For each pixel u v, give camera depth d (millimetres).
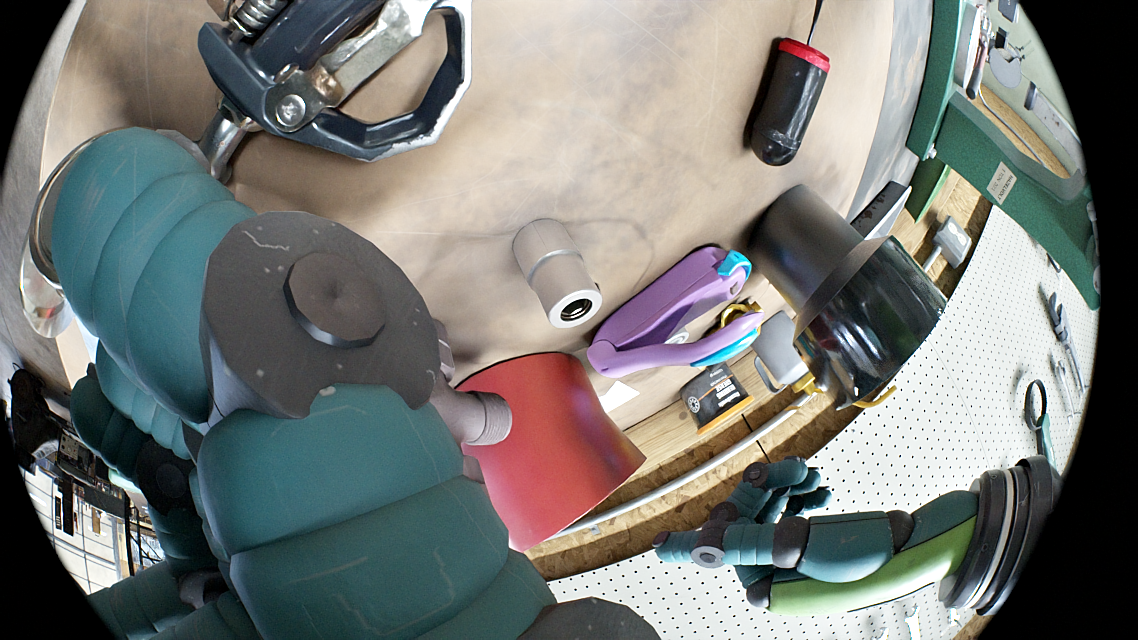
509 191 108
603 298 181
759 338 403
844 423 378
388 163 84
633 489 517
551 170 107
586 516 525
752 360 510
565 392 185
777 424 438
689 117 107
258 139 59
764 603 63
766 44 86
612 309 194
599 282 167
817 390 334
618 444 169
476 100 80
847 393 120
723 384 420
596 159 110
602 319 199
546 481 145
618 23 73
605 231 140
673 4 70
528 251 115
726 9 72
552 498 140
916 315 86
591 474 147
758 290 284
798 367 348
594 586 419
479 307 148
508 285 144
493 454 160
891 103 135
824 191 193
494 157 96
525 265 116
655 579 385
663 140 112
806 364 160
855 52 92
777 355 375
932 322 78
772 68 93
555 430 164
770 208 176
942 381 256
